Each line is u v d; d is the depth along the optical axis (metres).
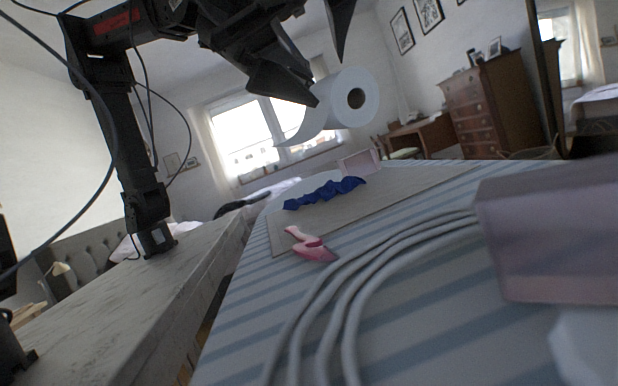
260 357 0.157
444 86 2.895
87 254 2.303
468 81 2.542
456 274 0.161
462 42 3.013
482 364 0.104
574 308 0.112
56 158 2.621
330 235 0.311
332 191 0.481
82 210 0.256
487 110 2.457
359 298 0.165
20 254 1.980
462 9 2.845
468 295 0.141
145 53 3.213
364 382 0.116
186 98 4.529
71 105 3.111
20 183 2.183
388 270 0.184
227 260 0.503
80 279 2.154
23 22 2.142
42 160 2.462
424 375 0.109
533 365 0.097
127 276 0.480
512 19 2.381
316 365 0.128
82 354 0.230
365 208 0.353
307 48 4.548
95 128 3.370
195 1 0.346
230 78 4.533
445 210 0.241
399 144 4.185
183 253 0.484
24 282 1.934
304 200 0.528
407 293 0.161
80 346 0.250
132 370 0.195
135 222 0.544
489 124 2.497
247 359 0.160
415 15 3.597
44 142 2.558
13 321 1.238
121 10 0.425
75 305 0.419
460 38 3.018
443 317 0.134
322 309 0.179
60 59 0.253
